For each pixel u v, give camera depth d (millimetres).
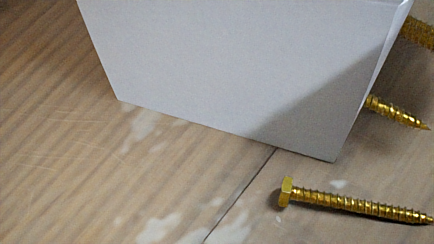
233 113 423
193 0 383
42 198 404
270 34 380
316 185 414
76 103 444
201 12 386
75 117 438
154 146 427
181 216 400
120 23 409
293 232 396
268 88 403
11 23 483
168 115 440
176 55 410
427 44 391
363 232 396
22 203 402
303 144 420
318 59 380
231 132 432
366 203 398
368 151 428
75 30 480
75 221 396
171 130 434
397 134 436
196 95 423
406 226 399
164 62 416
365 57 371
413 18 474
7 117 437
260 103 411
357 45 368
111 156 422
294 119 410
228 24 385
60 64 463
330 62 379
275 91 402
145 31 407
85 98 447
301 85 394
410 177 418
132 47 417
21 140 427
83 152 423
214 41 395
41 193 406
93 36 423
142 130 434
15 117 437
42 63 463
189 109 432
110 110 442
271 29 378
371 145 431
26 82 453
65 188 409
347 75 381
